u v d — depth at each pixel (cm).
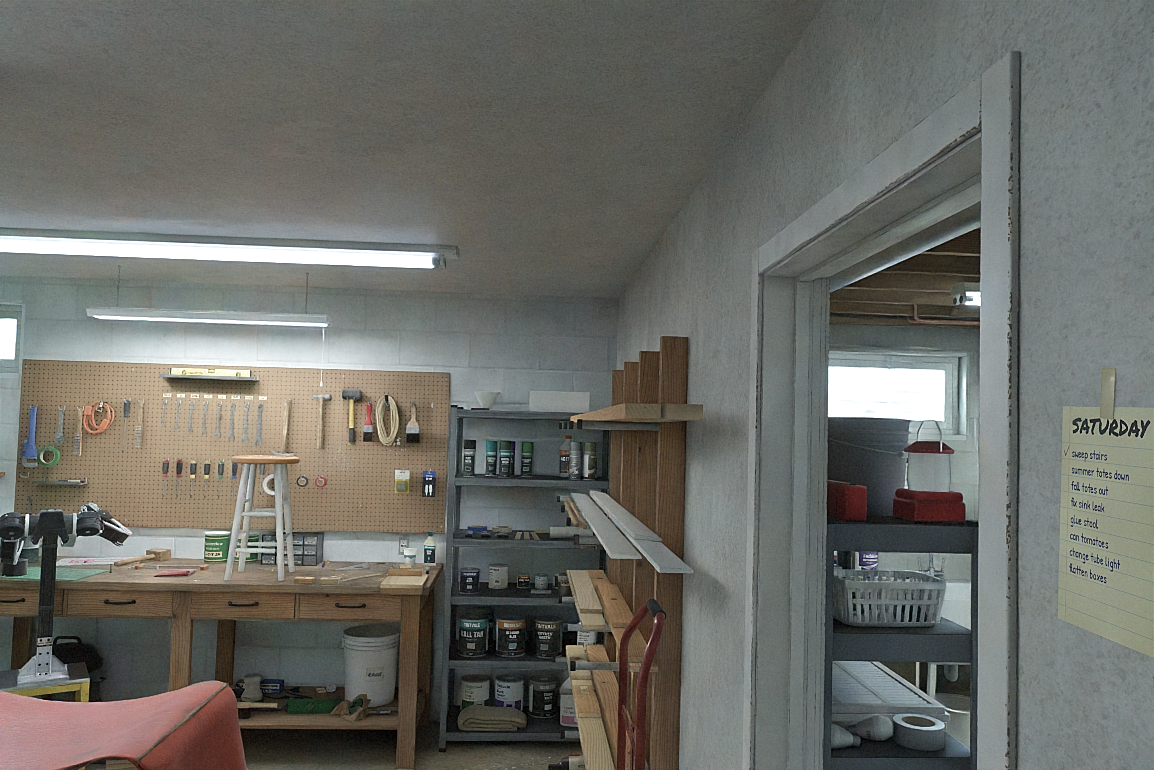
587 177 265.1
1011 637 88.3
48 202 315.0
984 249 95.0
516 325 500.6
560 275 435.1
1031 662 85.9
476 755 439.3
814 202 156.7
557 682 476.4
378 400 492.1
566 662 448.2
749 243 202.8
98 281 487.9
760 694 185.1
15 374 483.0
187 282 490.6
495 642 484.5
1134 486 72.0
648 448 327.4
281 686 466.5
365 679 446.4
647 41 171.6
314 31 171.3
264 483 479.6
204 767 280.8
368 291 496.5
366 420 486.8
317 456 488.8
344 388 491.3
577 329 502.5
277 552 423.4
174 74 194.6
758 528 187.3
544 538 459.1
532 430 498.5
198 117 221.9
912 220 133.2
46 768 244.4
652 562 217.5
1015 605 88.4
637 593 324.8
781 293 189.2
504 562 494.3
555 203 296.6
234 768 300.1
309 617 419.5
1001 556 89.8
